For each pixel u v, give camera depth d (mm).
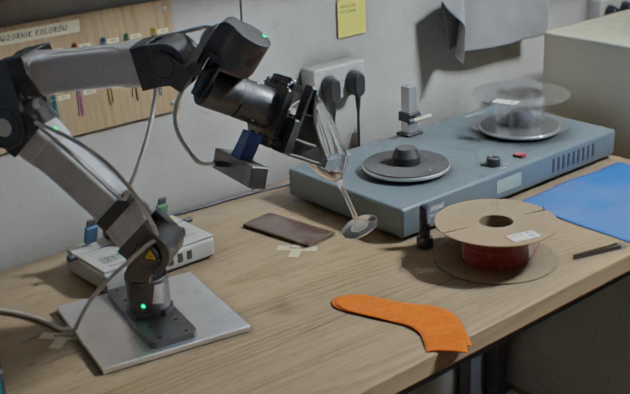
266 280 1644
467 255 1663
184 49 1351
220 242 1794
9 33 1616
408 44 2226
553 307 1574
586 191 1954
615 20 2352
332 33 2074
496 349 2646
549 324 2540
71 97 1715
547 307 1563
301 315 1527
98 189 1438
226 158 1428
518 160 1952
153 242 1436
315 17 2035
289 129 1392
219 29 1328
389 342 1441
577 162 2046
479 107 2436
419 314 1504
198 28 1386
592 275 1626
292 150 1413
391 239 1779
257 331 1486
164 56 1332
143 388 1351
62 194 1760
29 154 1430
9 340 1488
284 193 2009
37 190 1727
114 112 1776
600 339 2428
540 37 2524
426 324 1475
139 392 1342
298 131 1390
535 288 1582
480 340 1470
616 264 1666
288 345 1444
